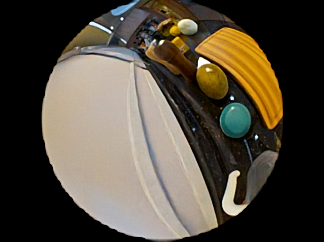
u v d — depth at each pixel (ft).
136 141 0.197
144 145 0.205
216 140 0.443
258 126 0.173
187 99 0.693
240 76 0.240
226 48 0.245
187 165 0.271
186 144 0.364
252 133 0.213
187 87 0.696
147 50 0.469
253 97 0.185
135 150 0.178
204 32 0.378
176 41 0.540
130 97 0.300
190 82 0.667
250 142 0.215
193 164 0.295
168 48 0.305
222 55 0.309
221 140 0.411
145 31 2.922
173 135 0.348
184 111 0.543
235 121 0.237
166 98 0.601
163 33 1.010
